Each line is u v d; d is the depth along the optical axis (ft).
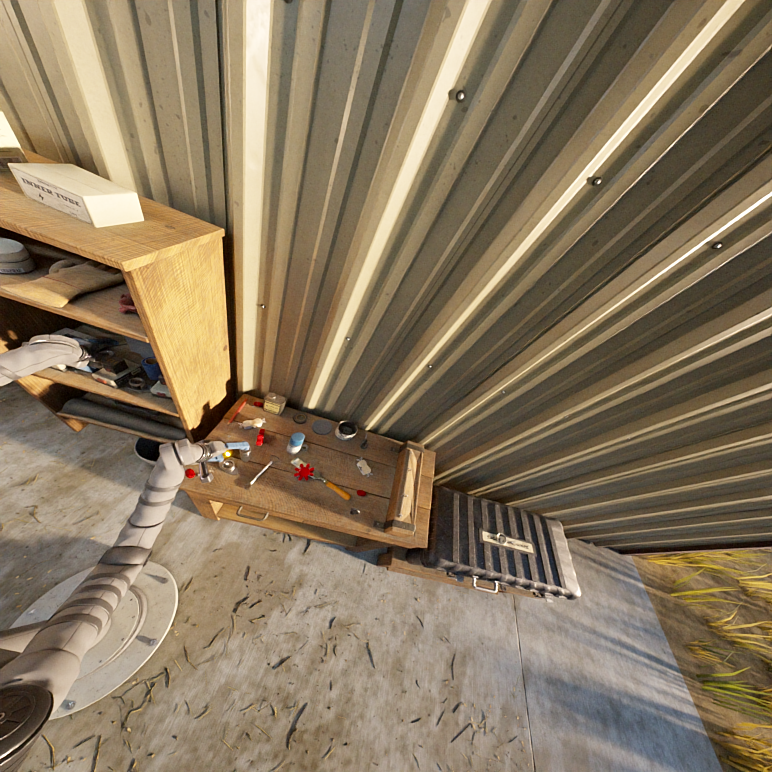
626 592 7.109
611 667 5.765
